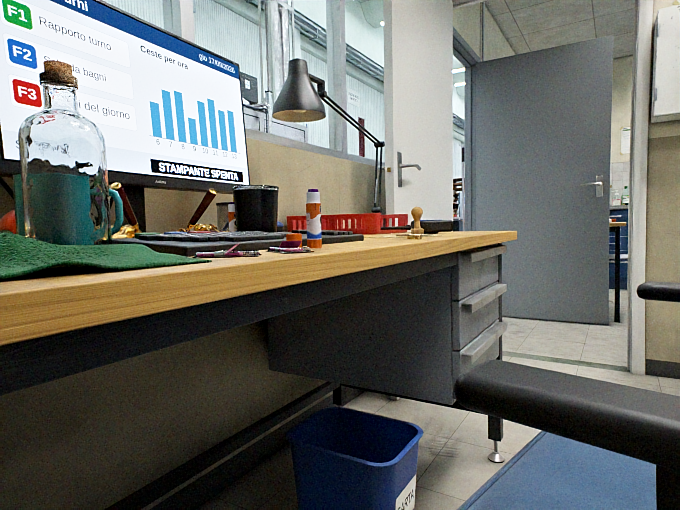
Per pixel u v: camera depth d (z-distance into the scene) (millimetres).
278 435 1570
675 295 681
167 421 1183
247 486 1368
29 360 293
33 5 693
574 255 3407
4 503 880
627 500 517
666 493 248
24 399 902
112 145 787
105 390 1040
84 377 999
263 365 1500
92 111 760
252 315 468
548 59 3421
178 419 1212
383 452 1107
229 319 440
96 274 322
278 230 1430
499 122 3609
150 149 855
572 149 3375
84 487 1005
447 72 2595
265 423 1394
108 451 1049
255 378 1467
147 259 374
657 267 2236
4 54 654
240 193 842
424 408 1903
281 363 1371
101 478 1037
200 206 789
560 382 287
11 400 884
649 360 2274
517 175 3566
